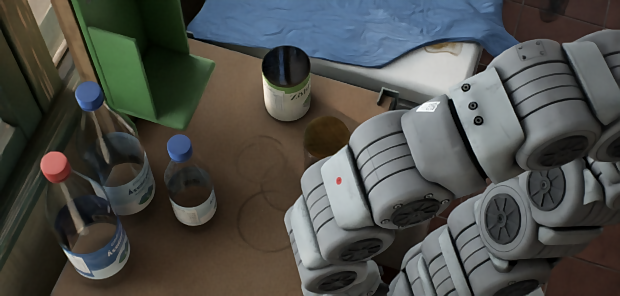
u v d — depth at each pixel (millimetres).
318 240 861
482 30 1564
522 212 1000
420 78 1528
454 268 1110
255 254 1363
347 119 1477
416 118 803
